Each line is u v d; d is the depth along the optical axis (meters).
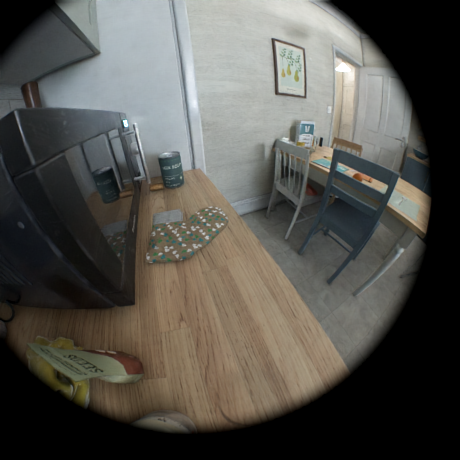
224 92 1.065
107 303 0.167
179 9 0.316
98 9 0.246
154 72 0.436
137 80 0.437
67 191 0.108
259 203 1.717
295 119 1.305
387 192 0.408
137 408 0.067
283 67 0.997
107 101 0.447
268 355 0.114
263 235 1.413
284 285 0.192
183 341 0.146
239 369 0.107
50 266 0.115
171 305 0.193
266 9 0.680
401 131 0.834
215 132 1.223
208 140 1.246
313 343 0.108
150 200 0.459
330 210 0.915
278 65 0.983
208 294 0.204
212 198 0.430
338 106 2.597
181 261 0.263
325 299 0.741
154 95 0.479
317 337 0.112
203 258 0.264
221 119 1.176
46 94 0.356
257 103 1.158
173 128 0.558
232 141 1.295
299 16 0.702
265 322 0.152
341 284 0.781
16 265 0.103
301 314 0.147
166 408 0.071
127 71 0.411
